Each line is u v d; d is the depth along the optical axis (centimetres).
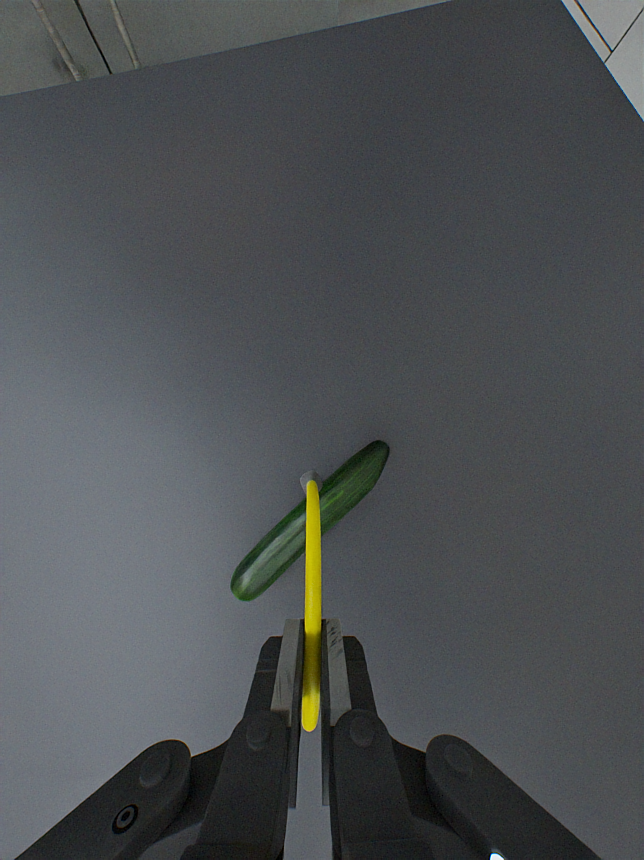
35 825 23.9
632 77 68.1
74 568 27.3
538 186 39.3
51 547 27.5
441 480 31.3
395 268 35.5
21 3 41.8
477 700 27.9
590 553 31.1
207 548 28.4
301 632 9.7
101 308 31.9
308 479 17.0
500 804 5.2
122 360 31.0
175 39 50.1
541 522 31.3
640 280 37.8
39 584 26.9
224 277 33.6
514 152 40.0
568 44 44.4
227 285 33.5
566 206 39.1
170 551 28.1
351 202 36.7
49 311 31.4
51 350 30.7
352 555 29.3
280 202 35.9
